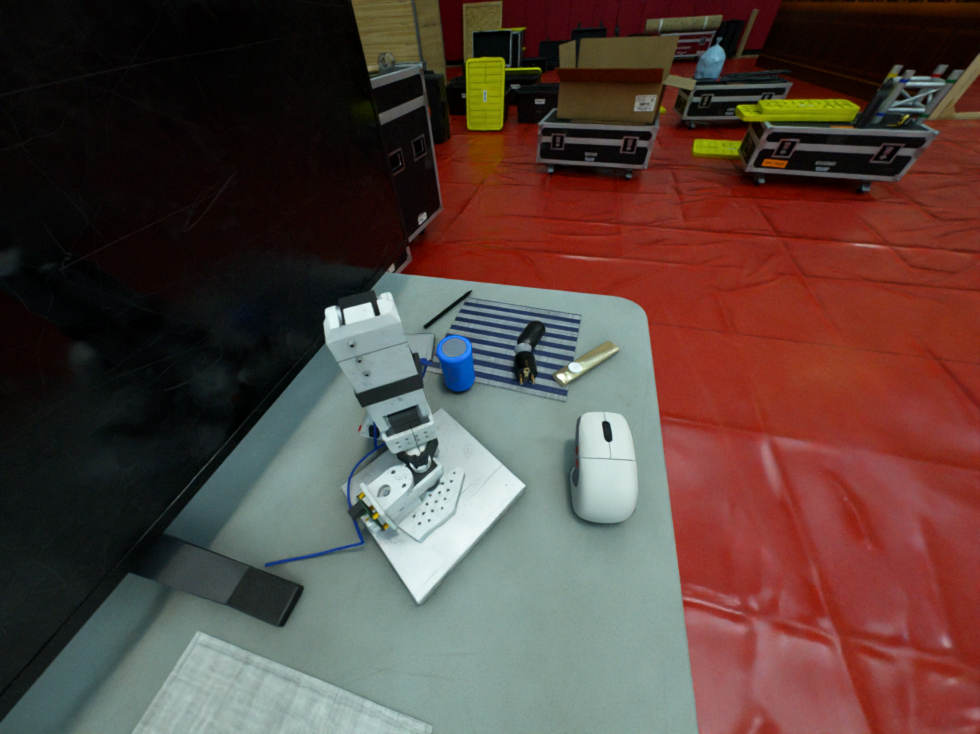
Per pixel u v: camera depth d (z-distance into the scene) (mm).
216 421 340
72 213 219
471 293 698
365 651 314
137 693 302
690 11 7845
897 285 1785
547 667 300
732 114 3758
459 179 3222
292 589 338
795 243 2125
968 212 2288
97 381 246
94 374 243
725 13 7731
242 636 326
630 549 361
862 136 2320
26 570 227
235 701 294
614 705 282
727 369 1449
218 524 401
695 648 839
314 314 447
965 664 796
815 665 808
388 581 352
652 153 3465
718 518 1043
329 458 453
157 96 251
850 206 2435
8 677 227
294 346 422
